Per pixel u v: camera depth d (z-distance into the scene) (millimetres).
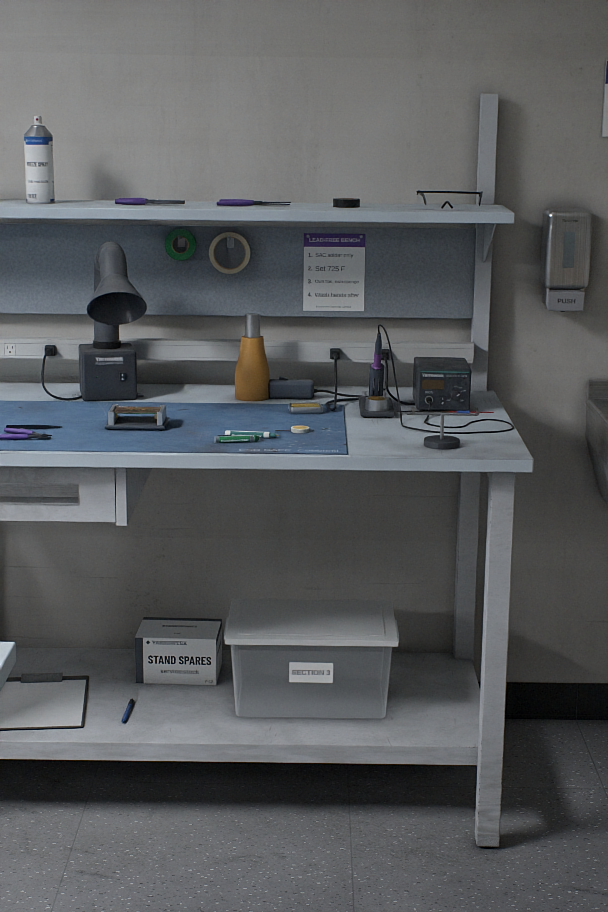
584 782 3713
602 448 3664
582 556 3978
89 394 3631
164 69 3692
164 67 3691
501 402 3882
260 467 3132
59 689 3719
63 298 3781
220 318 3836
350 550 3980
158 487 3944
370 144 3730
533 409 3885
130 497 3263
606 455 3613
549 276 3709
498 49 3674
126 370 3635
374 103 3707
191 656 3747
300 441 3244
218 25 3667
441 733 3497
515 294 3815
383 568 3991
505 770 3773
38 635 4044
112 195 3766
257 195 3762
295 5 3654
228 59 3685
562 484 3932
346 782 3699
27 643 4050
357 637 3513
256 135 3728
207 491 3945
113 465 3134
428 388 3539
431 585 4001
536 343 3844
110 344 3644
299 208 3525
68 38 3677
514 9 3652
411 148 3732
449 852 3367
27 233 3743
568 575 3991
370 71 3689
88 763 3788
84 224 3738
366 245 3743
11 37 3678
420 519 3958
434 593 4006
